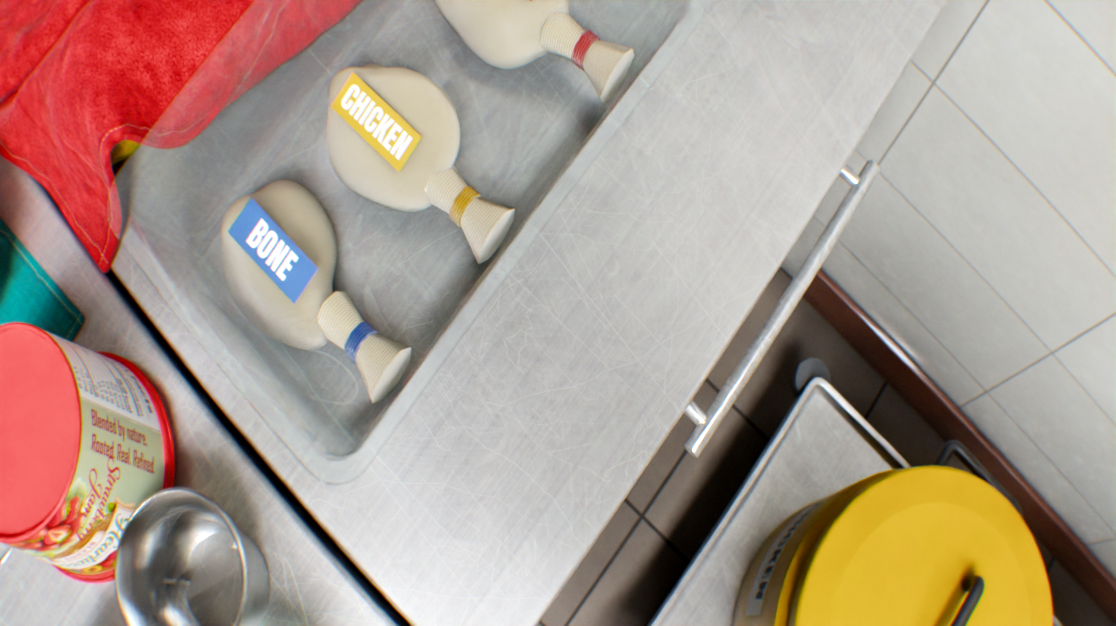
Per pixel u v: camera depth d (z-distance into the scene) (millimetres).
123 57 490
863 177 705
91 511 417
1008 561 909
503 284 540
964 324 1193
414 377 527
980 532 915
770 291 1493
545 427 524
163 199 543
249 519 505
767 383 1460
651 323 539
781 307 680
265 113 558
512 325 536
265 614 494
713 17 584
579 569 1388
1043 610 903
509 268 543
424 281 539
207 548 495
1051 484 1288
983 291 1106
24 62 524
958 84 889
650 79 572
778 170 563
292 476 512
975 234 1040
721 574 1208
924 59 904
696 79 573
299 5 538
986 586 903
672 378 533
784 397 1457
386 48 570
